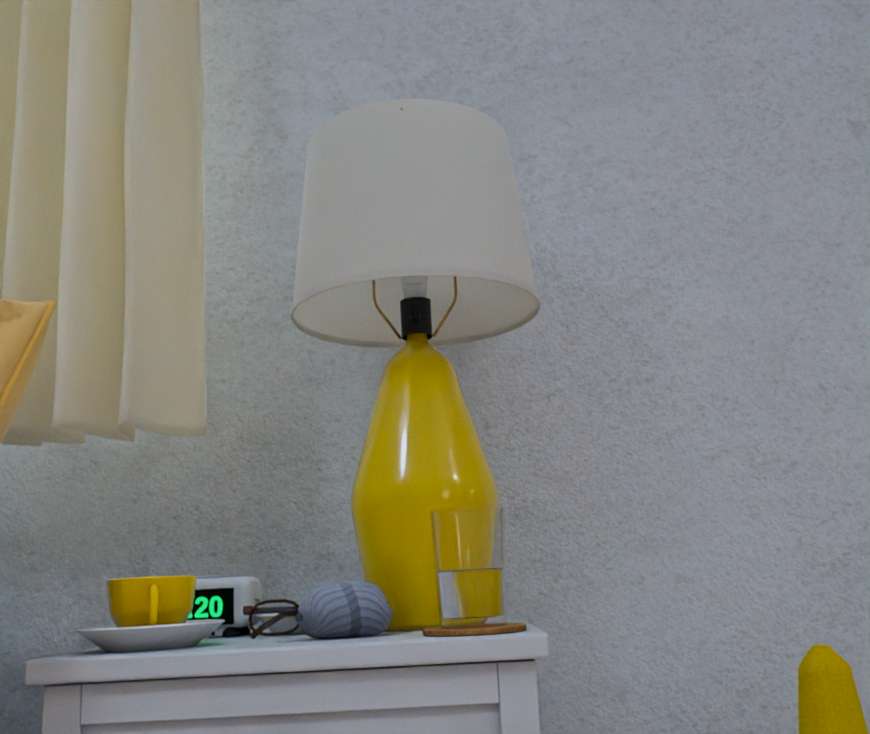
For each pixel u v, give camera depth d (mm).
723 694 1188
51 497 1259
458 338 1239
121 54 1203
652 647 1203
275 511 1249
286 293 1316
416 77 1385
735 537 1231
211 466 1264
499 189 1041
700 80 1376
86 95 1126
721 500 1242
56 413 1029
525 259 1052
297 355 1296
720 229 1325
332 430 1272
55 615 1225
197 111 1230
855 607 1209
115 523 1249
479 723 819
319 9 1413
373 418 1048
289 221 1339
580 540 1234
